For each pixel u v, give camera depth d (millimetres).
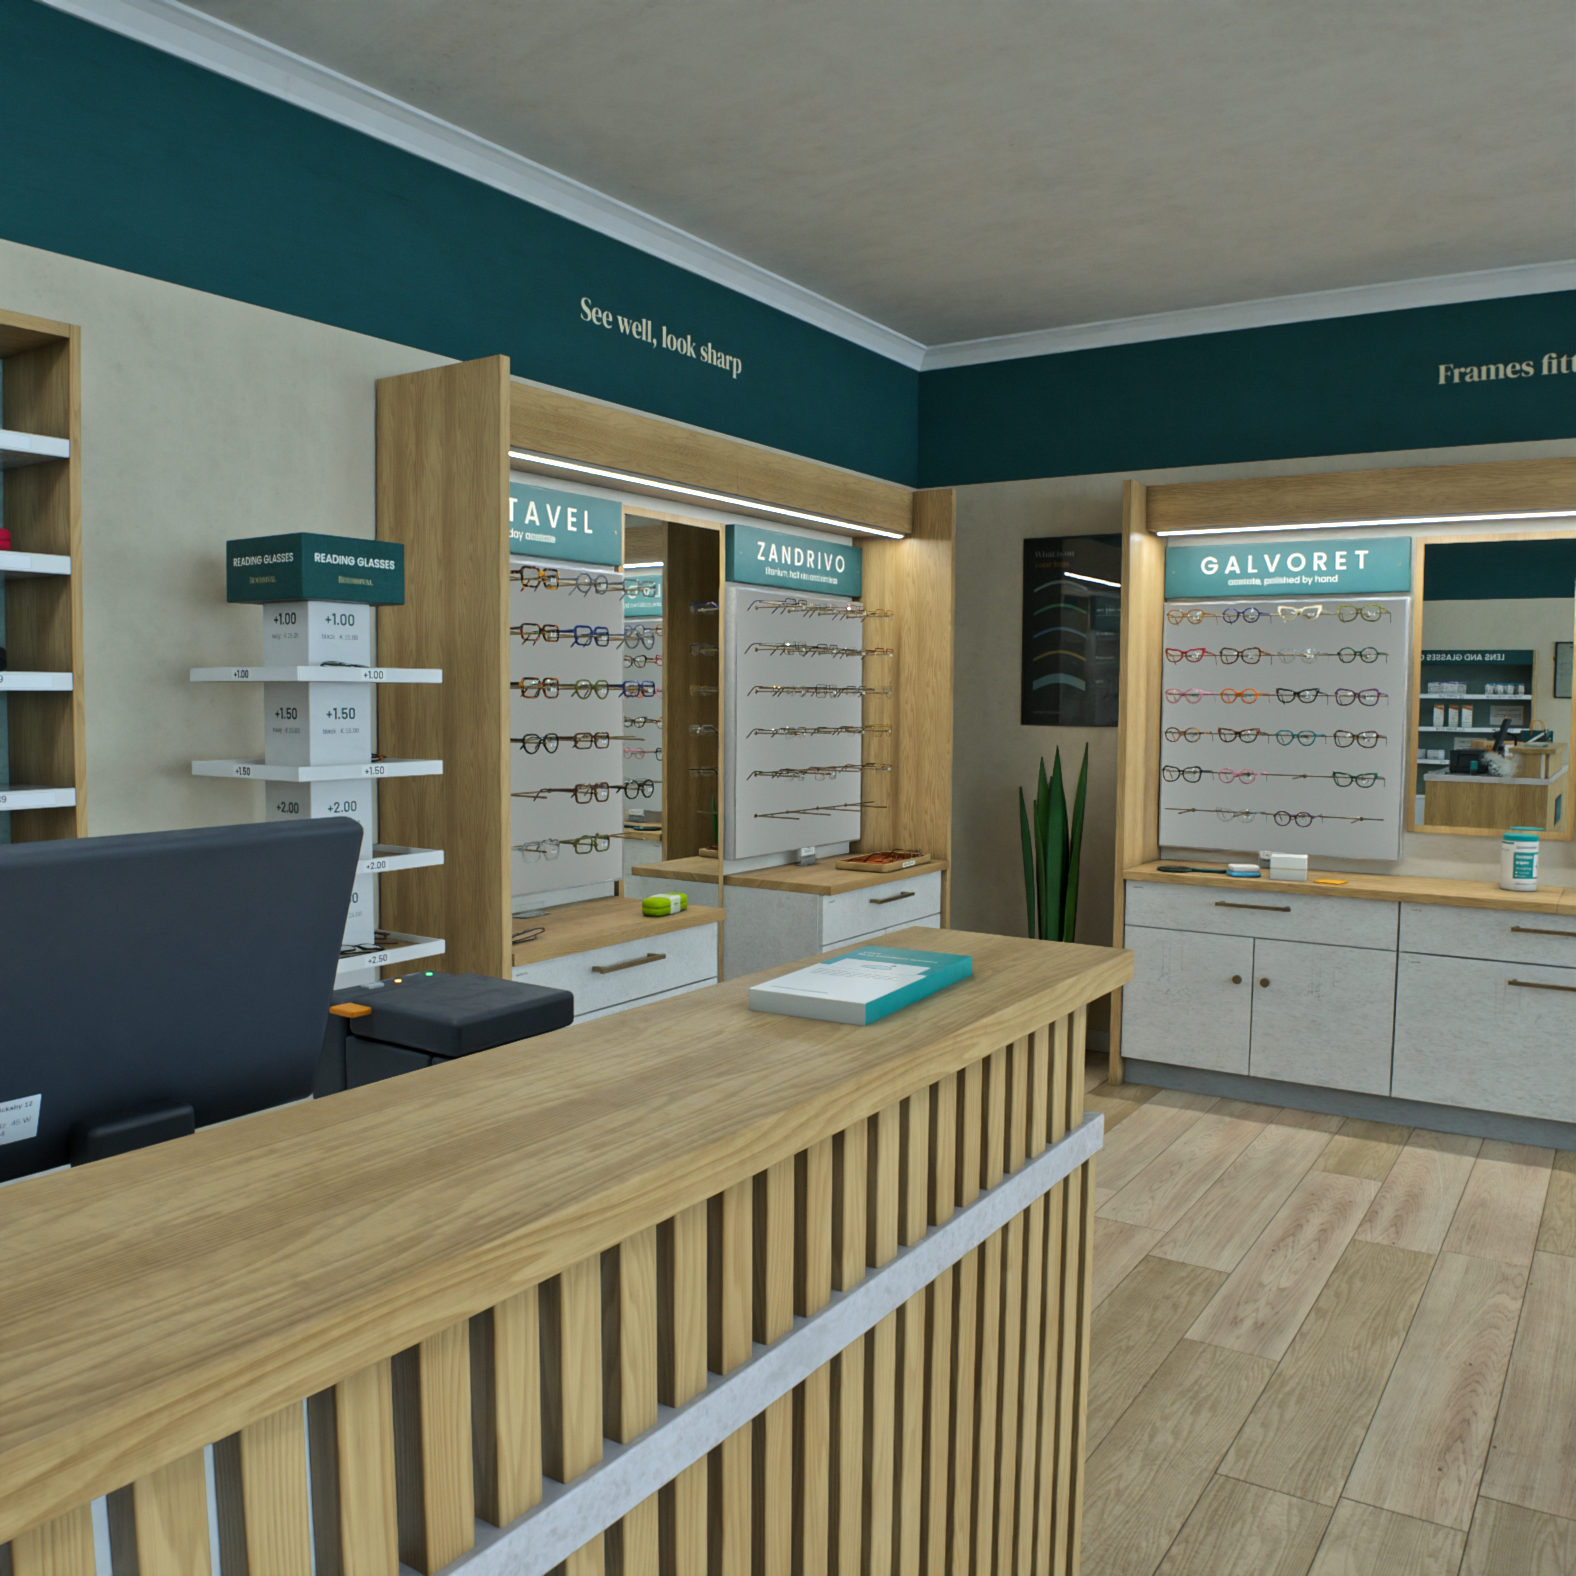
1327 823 4465
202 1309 505
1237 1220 3364
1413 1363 2605
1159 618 4715
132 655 2620
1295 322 4487
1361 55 2727
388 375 3118
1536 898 3874
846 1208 897
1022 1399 1185
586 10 2603
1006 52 2768
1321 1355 2647
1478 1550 2000
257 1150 688
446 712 2997
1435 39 2643
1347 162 3296
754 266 4201
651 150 3306
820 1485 885
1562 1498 2128
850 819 4869
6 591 2379
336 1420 549
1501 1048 3900
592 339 3702
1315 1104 4262
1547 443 4088
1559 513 3873
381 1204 618
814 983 1037
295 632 2500
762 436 4411
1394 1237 3240
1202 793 4696
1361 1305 2870
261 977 852
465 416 2918
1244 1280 3008
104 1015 765
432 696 3020
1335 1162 3786
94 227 2501
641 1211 662
